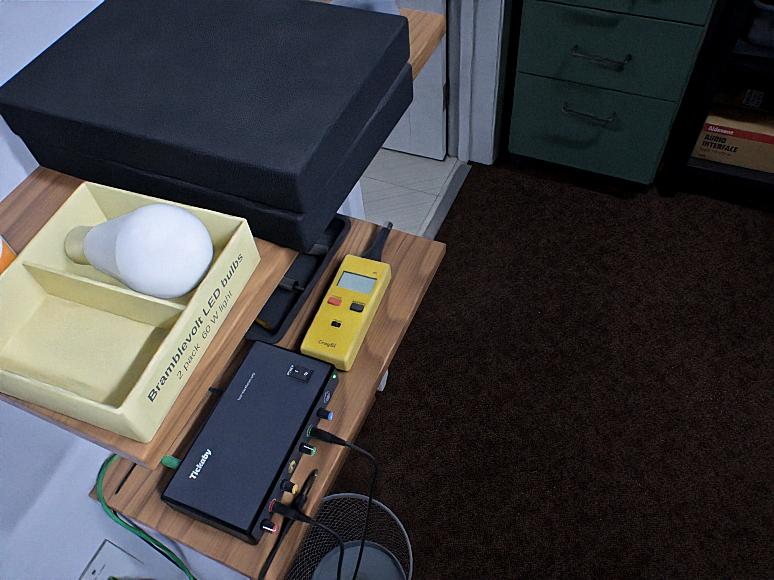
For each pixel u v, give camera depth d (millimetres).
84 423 369
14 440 572
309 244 427
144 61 458
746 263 1784
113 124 417
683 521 1388
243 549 641
